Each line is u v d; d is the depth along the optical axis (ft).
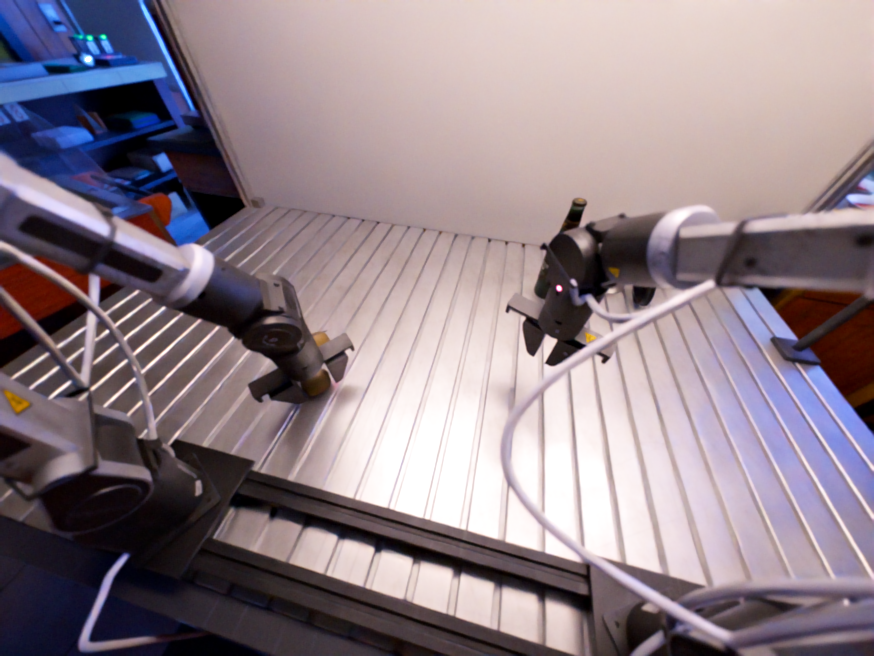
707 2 1.643
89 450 0.830
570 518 1.337
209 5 2.149
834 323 1.824
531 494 1.399
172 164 3.945
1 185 0.498
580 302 0.931
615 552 1.258
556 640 1.076
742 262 0.542
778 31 1.658
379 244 2.841
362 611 1.042
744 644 0.550
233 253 2.640
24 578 3.089
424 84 2.191
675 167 2.203
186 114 3.957
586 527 1.316
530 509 0.646
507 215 2.746
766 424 1.682
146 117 6.460
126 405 1.634
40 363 1.799
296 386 1.497
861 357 3.532
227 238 2.797
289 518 1.302
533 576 1.119
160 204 3.447
